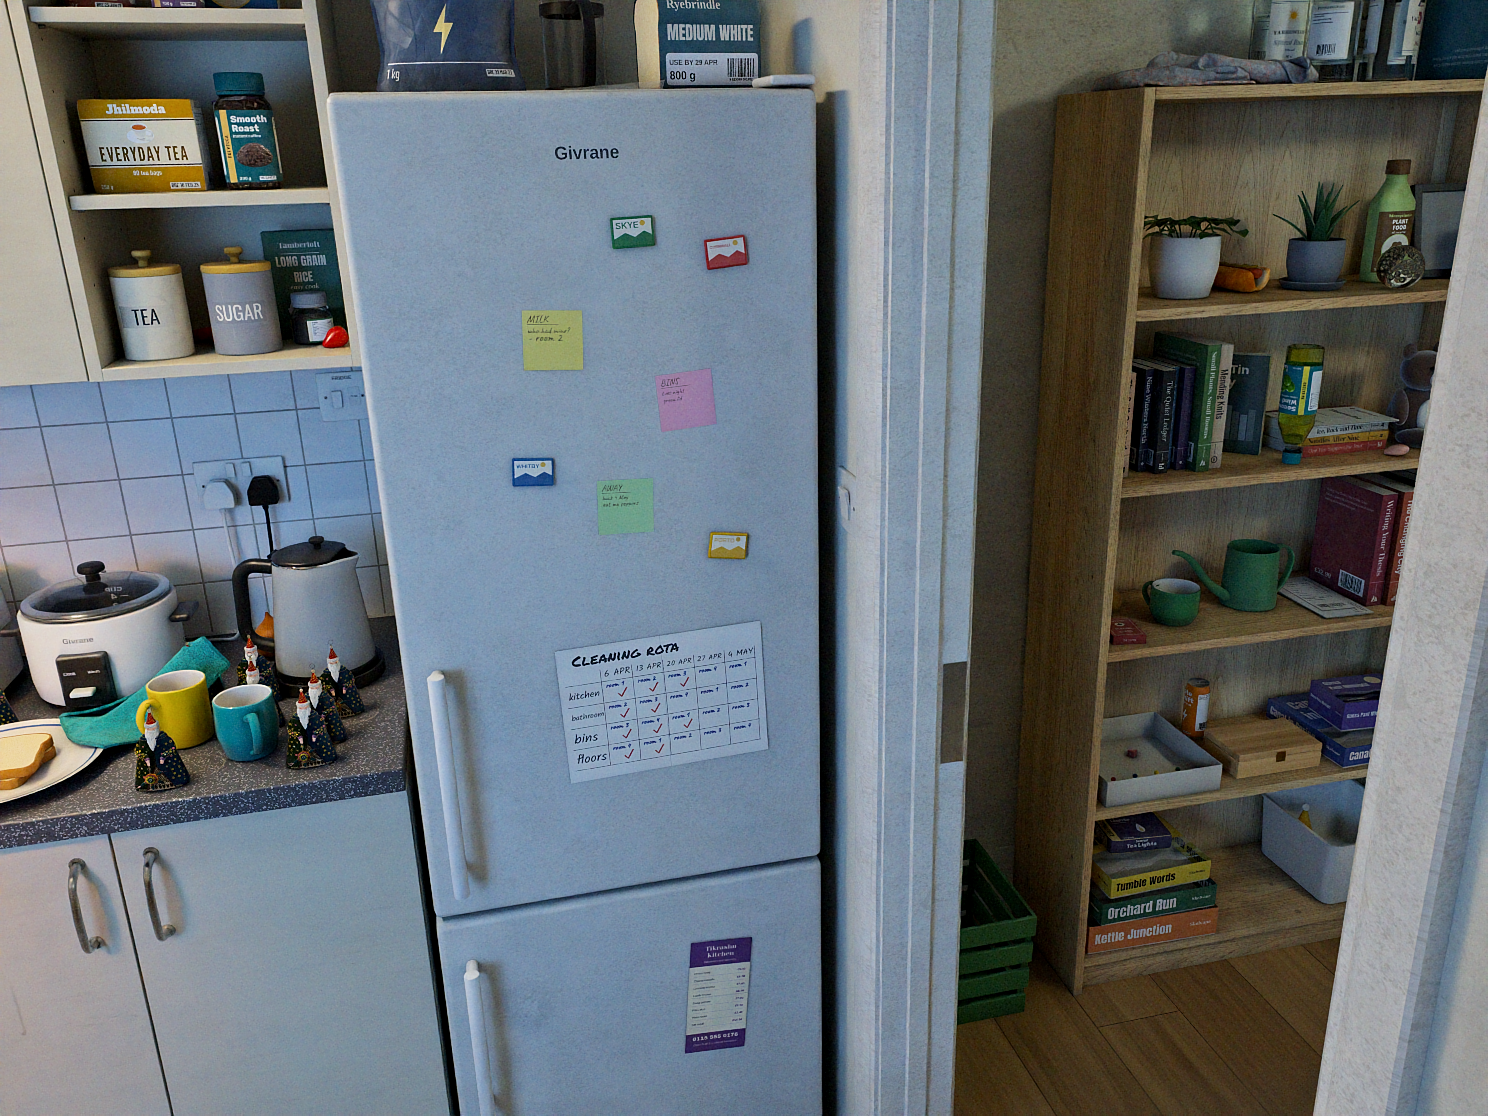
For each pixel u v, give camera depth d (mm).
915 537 1567
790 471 1664
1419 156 2440
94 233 1743
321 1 1719
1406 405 2386
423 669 1625
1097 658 2288
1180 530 2587
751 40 1619
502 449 1556
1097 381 2183
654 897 1831
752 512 1670
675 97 1472
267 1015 1800
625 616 1673
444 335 1494
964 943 2390
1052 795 2538
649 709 1726
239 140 1723
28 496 2022
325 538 2164
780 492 1671
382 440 1516
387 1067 1880
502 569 1608
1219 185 2353
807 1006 1971
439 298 1478
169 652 1931
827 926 2070
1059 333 2302
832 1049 2126
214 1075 1810
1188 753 2574
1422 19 2377
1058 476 2365
